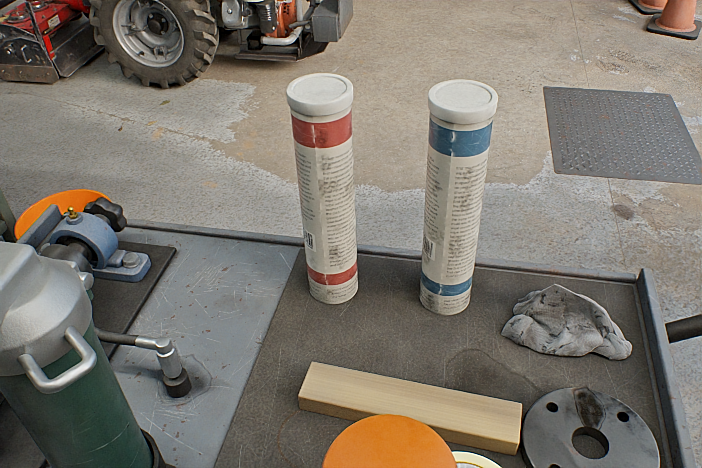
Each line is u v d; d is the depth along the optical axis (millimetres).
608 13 3432
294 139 562
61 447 373
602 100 2653
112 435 392
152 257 739
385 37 3237
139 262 710
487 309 666
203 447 551
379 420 290
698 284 1790
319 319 662
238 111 2665
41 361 320
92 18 2649
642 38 3158
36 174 2336
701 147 2353
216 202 2164
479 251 1930
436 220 586
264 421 567
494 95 521
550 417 545
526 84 2787
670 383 563
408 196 2160
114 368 622
